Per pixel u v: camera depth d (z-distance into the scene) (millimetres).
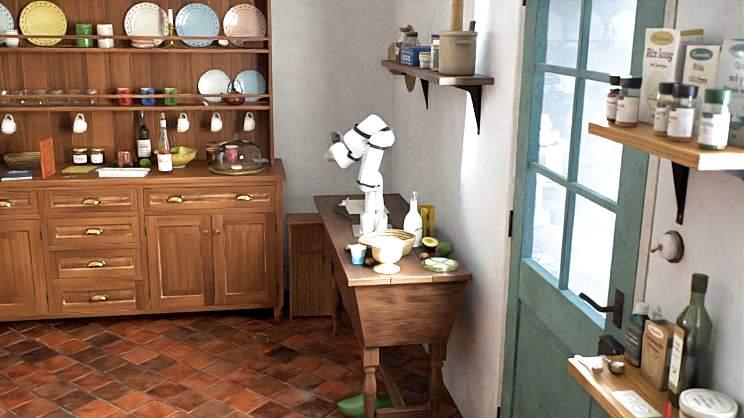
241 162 4450
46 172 4084
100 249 4175
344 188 4857
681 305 1669
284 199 4808
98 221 4129
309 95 4669
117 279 4227
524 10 2546
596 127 1620
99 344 4113
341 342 4182
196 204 4198
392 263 2968
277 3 4500
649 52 1602
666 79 1545
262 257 4346
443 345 3108
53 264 4146
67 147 4490
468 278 2932
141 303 4286
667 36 1541
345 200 4031
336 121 4739
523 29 2560
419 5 4007
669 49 1535
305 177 4795
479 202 3082
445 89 3545
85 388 3630
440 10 3592
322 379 3748
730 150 1297
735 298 1483
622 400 1602
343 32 4609
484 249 3035
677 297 1683
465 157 3258
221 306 4370
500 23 2772
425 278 2901
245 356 3992
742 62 1308
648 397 1620
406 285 2931
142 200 4140
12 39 4138
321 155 4777
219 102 4527
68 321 4415
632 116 1544
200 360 3937
